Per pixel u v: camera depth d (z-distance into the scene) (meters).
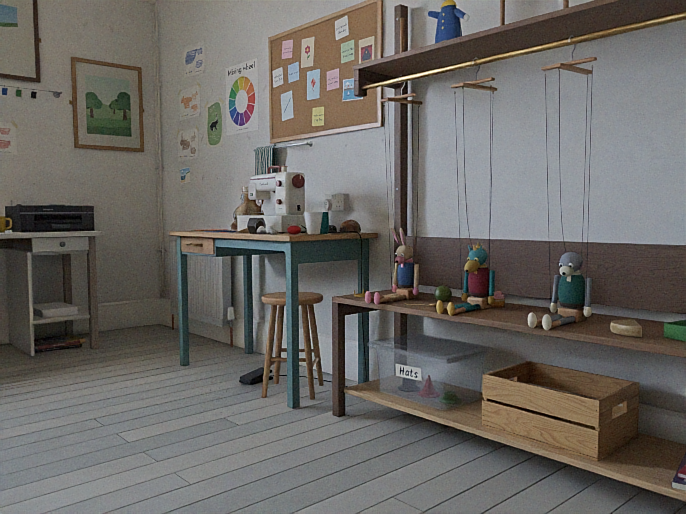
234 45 3.765
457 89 2.531
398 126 2.686
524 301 2.348
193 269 4.096
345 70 3.015
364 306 2.362
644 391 2.028
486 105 2.430
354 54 2.962
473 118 2.479
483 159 2.454
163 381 3.071
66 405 2.692
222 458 2.098
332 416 2.529
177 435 2.320
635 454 1.813
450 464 2.039
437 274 2.564
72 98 4.203
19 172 4.012
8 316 3.942
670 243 1.945
